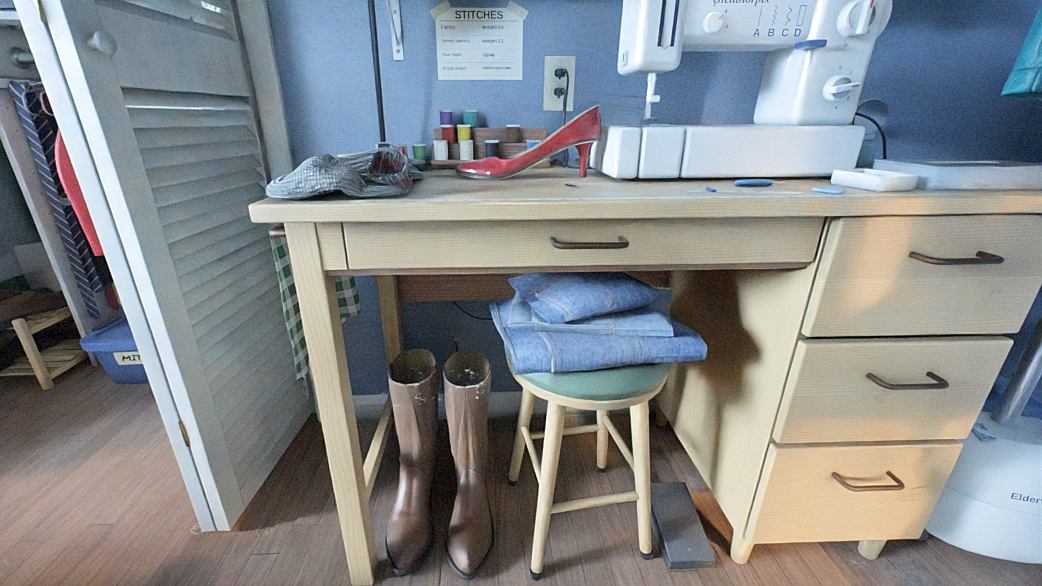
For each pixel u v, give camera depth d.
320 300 0.621
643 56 0.663
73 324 1.777
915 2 0.958
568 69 0.974
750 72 0.995
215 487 0.884
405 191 0.593
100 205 0.675
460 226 0.586
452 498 1.028
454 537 0.884
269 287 1.072
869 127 0.861
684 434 1.055
